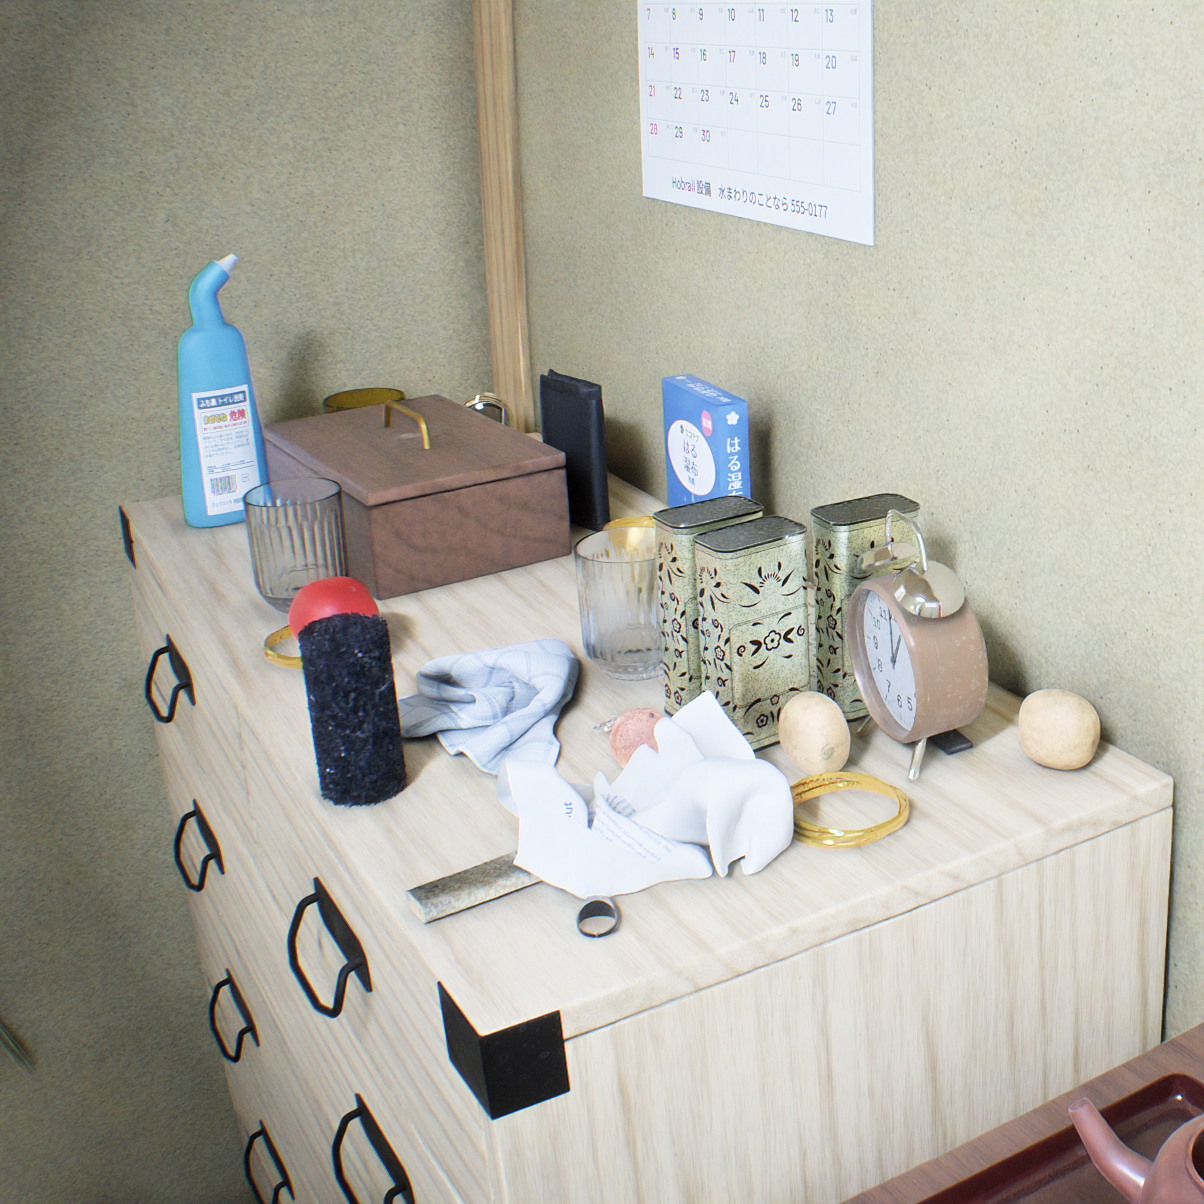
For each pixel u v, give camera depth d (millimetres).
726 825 831
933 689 917
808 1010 814
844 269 1169
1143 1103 853
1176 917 989
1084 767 963
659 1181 778
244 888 1192
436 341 1709
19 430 1454
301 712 1013
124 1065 1638
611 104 1437
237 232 1550
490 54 1625
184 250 1521
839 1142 849
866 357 1165
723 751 912
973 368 1064
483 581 1251
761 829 840
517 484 1265
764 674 971
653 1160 773
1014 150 994
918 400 1121
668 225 1382
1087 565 1003
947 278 1071
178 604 1206
